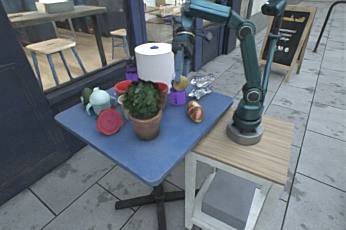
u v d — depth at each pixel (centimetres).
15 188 138.3
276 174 69.6
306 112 215.9
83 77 160.4
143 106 62.7
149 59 90.5
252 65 66.9
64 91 144.3
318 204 130.9
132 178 150.2
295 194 137.0
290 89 258.5
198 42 288.5
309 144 176.1
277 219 123.4
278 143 82.1
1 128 120.8
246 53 65.0
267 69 89.7
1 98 116.2
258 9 449.2
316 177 147.9
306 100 235.9
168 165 64.6
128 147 71.6
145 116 64.4
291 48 261.0
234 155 77.2
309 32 255.2
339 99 236.4
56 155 156.2
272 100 237.2
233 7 327.1
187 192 98.3
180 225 121.5
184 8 63.1
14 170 134.1
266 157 76.1
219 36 347.0
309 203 131.5
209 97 99.1
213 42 334.6
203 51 314.4
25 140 134.0
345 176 148.3
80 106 94.5
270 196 72.5
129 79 107.9
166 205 132.2
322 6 843.5
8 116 121.8
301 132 189.3
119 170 156.6
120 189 142.7
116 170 156.6
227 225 106.4
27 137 134.4
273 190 70.4
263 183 71.3
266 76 88.2
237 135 80.4
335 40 434.4
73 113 89.8
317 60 340.2
